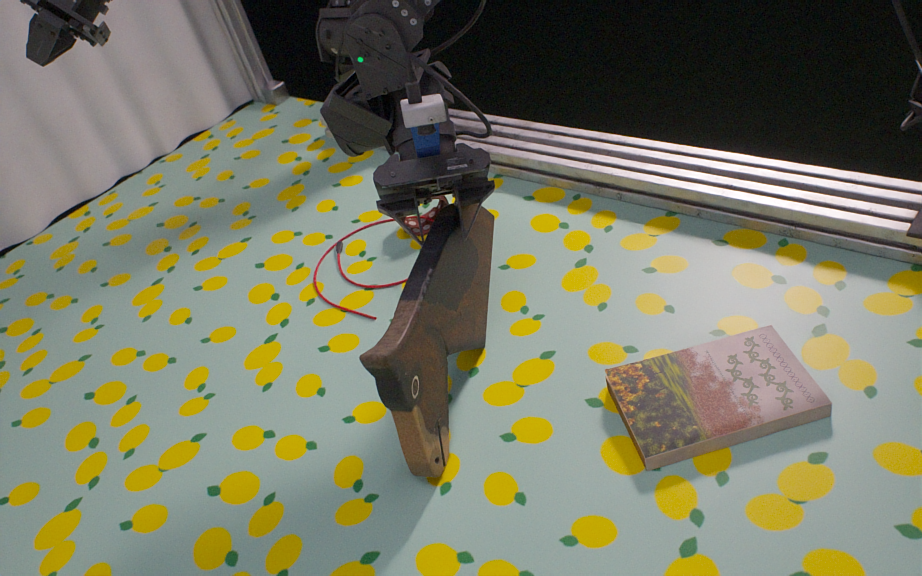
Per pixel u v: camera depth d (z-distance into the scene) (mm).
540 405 761
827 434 662
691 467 667
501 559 639
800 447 658
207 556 709
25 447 891
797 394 678
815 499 617
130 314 1063
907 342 720
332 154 1312
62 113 1320
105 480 818
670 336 795
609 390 747
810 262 834
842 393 691
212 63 1516
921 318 738
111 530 761
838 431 662
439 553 656
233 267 1098
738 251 875
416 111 638
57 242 1290
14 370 1020
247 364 917
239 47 1496
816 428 669
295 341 931
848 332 745
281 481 761
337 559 675
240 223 1195
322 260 1059
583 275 904
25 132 1296
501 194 1087
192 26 1460
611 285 879
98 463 841
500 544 650
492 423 757
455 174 721
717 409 684
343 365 876
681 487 653
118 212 1327
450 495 701
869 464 631
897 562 564
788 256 849
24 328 1098
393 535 681
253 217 1201
